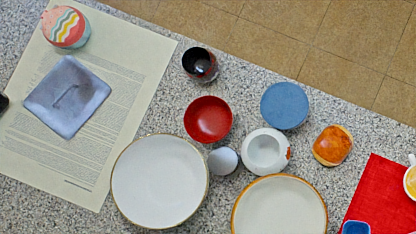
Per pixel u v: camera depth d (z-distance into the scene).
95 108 1.408
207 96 1.349
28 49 1.436
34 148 1.401
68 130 1.400
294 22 2.339
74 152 1.399
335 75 2.307
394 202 1.379
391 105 2.289
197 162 1.365
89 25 1.408
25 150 1.400
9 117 1.412
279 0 2.353
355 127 1.407
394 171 1.390
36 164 1.395
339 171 1.391
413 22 2.338
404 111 2.286
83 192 1.385
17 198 1.384
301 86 1.422
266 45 2.326
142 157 1.366
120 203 1.314
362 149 1.399
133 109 1.414
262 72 1.427
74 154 1.398
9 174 1.392
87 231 1.373
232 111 1.413
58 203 1.382
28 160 1.396
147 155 1.371
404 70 2.310
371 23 2.338
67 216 1.378
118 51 1.435
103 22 1.446
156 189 1.376
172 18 2.343
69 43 1.373
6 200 1.384
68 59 1.425
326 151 1.344
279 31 2.334
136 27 1.444
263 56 2.319
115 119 1.410
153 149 1.368
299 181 1.327
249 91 1.420
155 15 2.345
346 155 1.369
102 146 1.401
